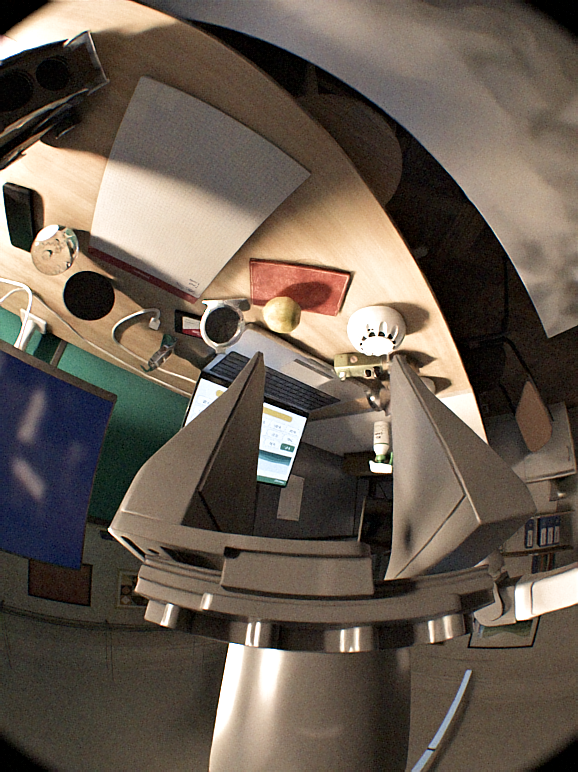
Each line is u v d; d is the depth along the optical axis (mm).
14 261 320
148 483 60
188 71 119
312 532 1252
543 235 235
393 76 130
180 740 788
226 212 276
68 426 391
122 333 557
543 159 143
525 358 1535
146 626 2205
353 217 272
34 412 344
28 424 331
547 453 1957
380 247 304
